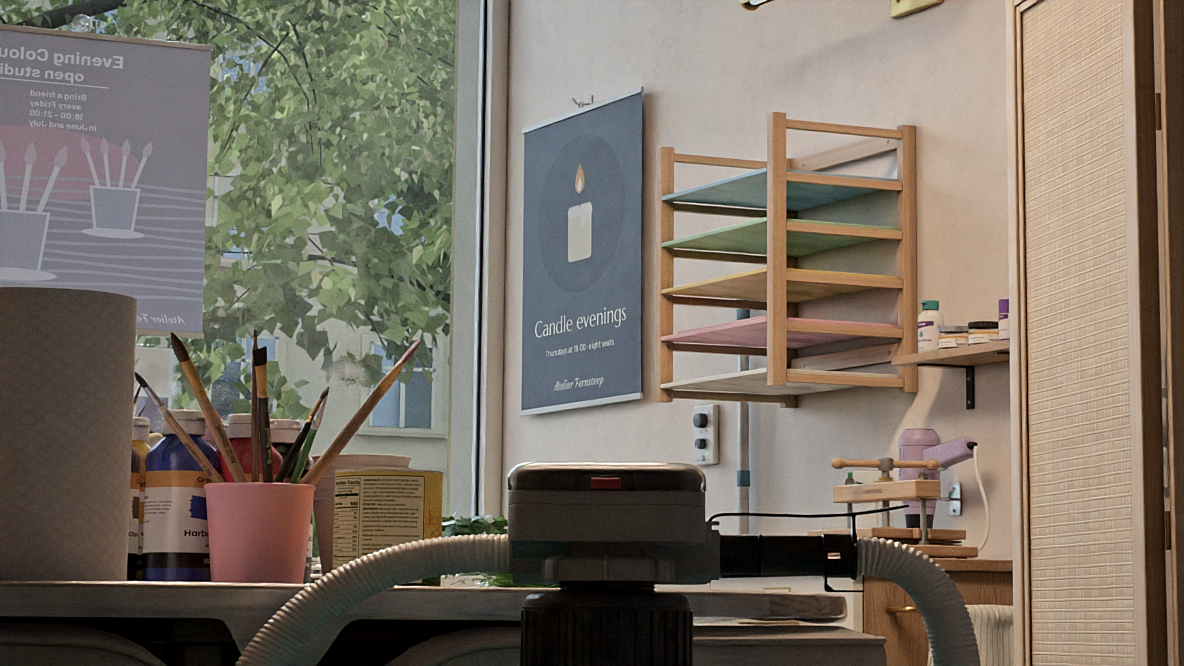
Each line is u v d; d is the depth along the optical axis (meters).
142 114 6.378
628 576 1.515
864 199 5.298
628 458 6.066
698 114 5.913
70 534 1.787
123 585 1.660
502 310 6.694
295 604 1.617
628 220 6.108
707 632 1.817
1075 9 3.261
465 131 6.994
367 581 1.620
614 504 1.503
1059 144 3.298
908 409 5.103
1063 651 3.216
